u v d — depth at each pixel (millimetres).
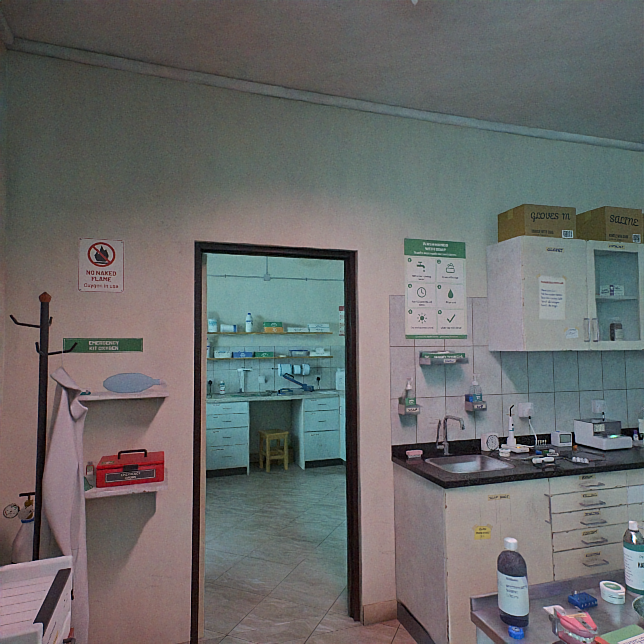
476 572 2237
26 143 2198
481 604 1292
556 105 2802
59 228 2221
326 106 2671
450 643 2177
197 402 2415
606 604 1328
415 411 2663
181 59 2319
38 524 1714
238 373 6136
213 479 5377
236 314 6194
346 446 2724
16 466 2126
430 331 2805
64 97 2256
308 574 3152
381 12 2005
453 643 2181
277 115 2578
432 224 2852
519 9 2006
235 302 6197
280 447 6157
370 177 2737
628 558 1380
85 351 2230
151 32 2127
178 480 2332
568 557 2406
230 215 2472
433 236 2851
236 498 4705
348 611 2682
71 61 2274
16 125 2189
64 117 2252
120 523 2244
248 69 2399
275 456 5708
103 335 2257
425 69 2413
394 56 2303
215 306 6114
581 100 2753
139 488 1999
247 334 6227
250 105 2534
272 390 6270
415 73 2447
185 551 2328
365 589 2610
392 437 2696
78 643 1727
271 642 2454
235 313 6190
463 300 2887
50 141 2228
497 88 2603
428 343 2798
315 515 4219
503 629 1208
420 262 2805
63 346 2203
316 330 6348
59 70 2256
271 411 6253
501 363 2953
